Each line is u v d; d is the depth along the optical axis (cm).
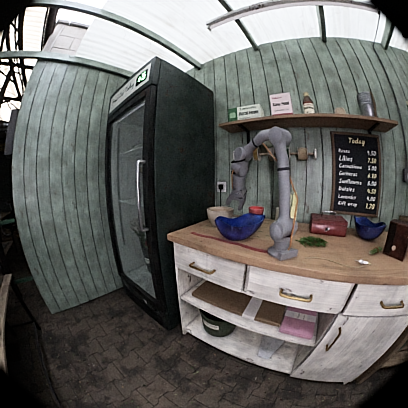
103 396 27.0
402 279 16.7
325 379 27.1
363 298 27.5
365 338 21.7
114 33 64.6
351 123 56.5
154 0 40.6
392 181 48.4
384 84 33.7
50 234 87.4
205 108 109.3
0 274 77.4
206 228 90.1
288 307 66.4
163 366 62.9
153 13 53.3
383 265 27.7
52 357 35.9
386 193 52.6
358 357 20.0
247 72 98.8
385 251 33.2
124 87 88.1
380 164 52.8
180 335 93.2
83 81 89.1
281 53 77.4
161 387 45.8
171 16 58.9
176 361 68.3
